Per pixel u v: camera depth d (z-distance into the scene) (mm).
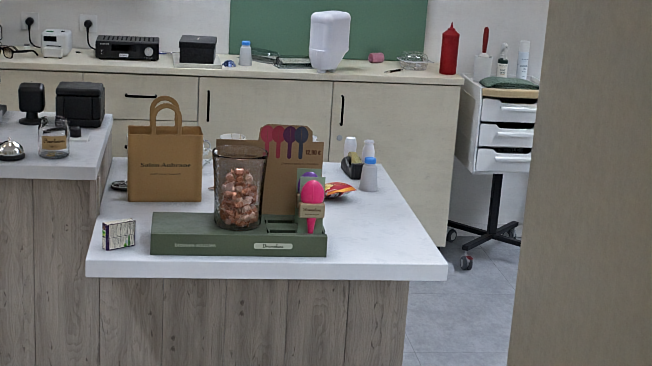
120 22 4930
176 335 3197
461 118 5050
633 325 942
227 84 4650
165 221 2857
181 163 3201
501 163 4850
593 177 1041
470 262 4916
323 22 4591
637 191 940
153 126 3153
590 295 1041
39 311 3121
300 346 3258
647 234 918
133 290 3139
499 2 5127
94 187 3009
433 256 2891
